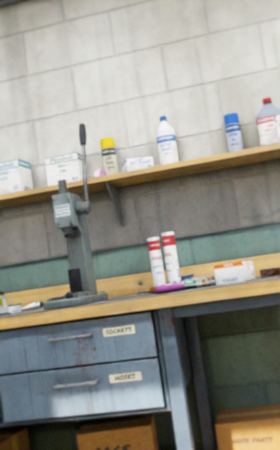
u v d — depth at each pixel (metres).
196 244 2.578
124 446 2.238
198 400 2.461
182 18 2.664
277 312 2.483
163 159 2.526
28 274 2.743
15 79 2.830
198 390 2.464
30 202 2.714
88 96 2.737
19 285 2.749
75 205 2.198
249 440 2.163
